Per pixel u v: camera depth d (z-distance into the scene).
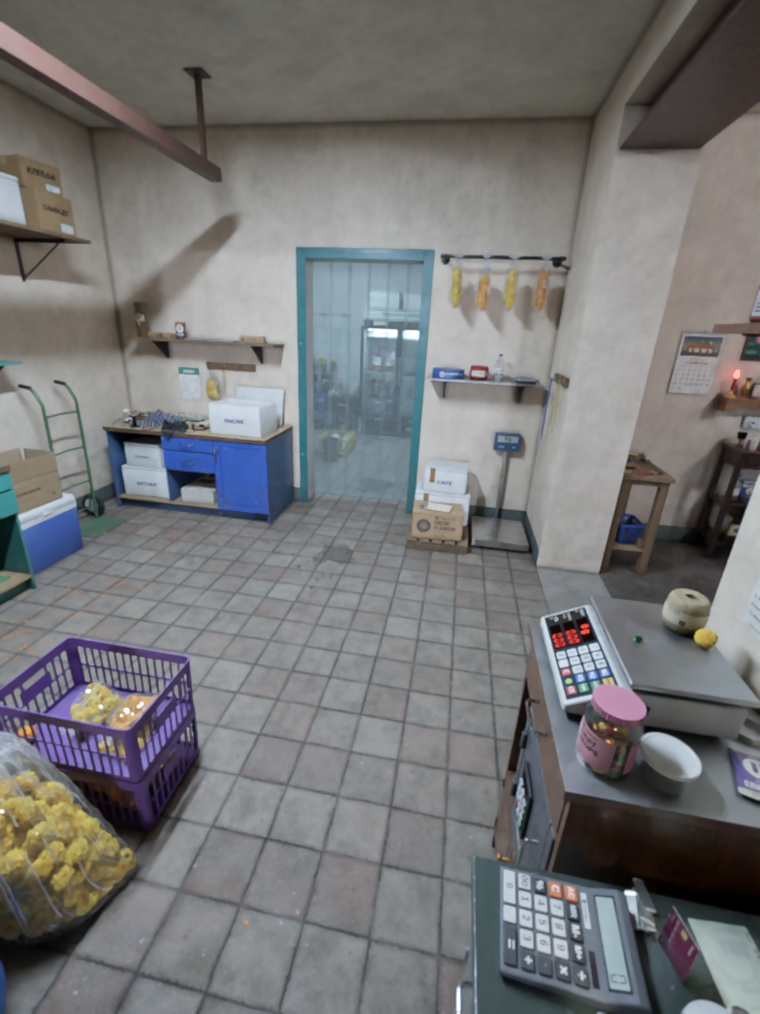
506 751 1.943
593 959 0.682
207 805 1.671
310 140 3.502
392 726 2.039
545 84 2.774
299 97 3.075
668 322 3.498
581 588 3.230
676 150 2.513
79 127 3.656
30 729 1.477
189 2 2.201
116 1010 1.168
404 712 2.116
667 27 1.974
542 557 3.472
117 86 3.042
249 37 2.451
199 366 4.287
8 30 1.672
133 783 1.483
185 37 2.477
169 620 2.683
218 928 1.335
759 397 3.564
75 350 3.842
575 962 0.679
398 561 3.485
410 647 2.550
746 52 1.654
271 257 3.842
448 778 1.814
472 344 3.799
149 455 4.109
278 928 1.341
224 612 2.780
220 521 4.034
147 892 1.410
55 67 1.866
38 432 3.582
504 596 3.087
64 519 3.267
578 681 0.981
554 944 0.696
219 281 3.986
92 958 1.260
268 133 3.535
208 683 2.232
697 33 1.884
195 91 2.846
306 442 4.353
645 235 2.669
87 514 4.049
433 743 1.965
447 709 2.144
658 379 3.645
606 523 3.295
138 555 3.395
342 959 1.282
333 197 3.607
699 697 0.880
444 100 3.024
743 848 0.788
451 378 3.669
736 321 3.419
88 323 3.945
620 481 3.176
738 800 0.805
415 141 3.386
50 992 1.194
